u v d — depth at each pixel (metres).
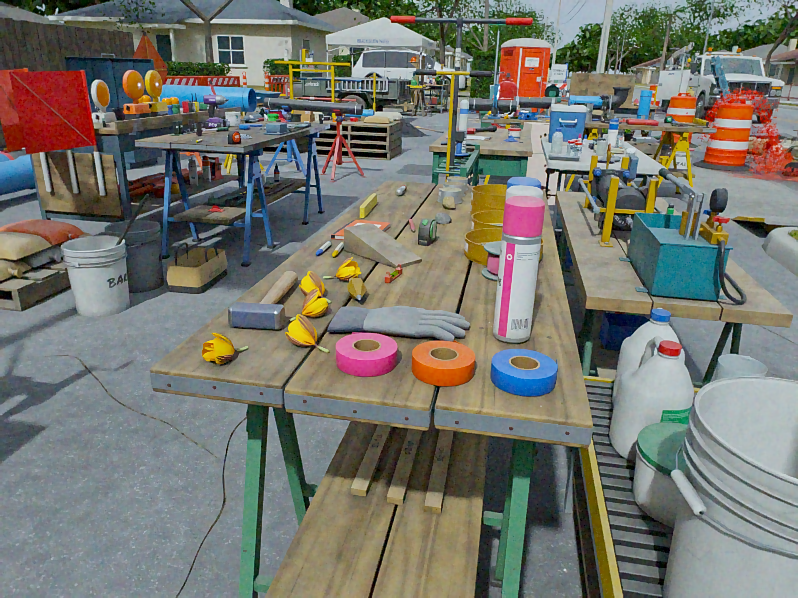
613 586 1.011
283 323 1.083
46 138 3.490
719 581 0.832
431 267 1.435
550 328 1.111
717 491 0.811
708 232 1.815
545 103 6.715
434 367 0.887
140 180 4.887
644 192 2.412
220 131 4.391
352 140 8.825
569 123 4.574
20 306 3.145
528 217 0.958
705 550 0.847
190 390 0.923
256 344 1.012
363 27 18.917
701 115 18.913
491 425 0.843
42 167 3.891
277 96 14.658
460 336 1.049
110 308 3.132
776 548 0.741
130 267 3.398
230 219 3.928
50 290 3.343
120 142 3.802
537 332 1.092
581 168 3.628
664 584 0.990
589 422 0.815
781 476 0.724
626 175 2.838
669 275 1.824
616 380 1.538
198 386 0.917
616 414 1.368
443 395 0.871
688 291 1.830
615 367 2.307
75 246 3.175
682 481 0.872
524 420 0.830
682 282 1.824
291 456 1.406
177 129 4.066
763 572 0.778
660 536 1.145
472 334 1.076
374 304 1.199
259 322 1.058
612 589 1.012
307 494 1.494
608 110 6.614
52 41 9.477
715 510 0.819
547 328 1.111
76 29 9.958
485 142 4.024
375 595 1.151
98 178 3.839
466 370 0.898
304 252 1.522
